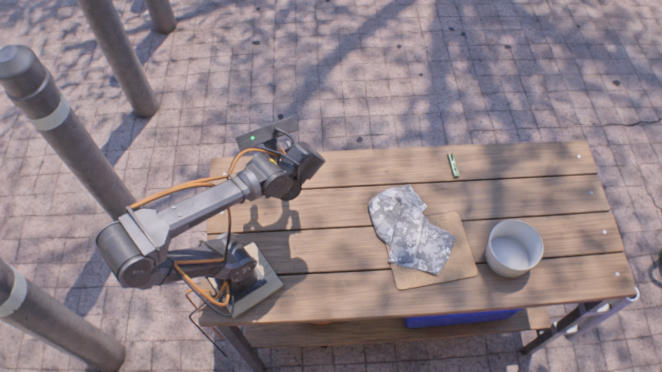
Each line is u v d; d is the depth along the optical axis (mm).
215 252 929
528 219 1159
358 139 2103
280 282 1090
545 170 1227
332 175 1238
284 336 1509
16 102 1219
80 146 1457
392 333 1503
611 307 1197
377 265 1115
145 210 750
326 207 1194
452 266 1103
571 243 1123
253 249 1132
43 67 1236
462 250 1121
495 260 1051
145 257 710
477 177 1222
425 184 1217
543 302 1056
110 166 1654
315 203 1200
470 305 1060
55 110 1305
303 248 1142
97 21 1728
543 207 1174
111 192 1693
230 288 974
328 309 1068
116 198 1733
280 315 1064
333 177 1235
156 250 712
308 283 1099
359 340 1496
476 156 1254
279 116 2179
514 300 1061
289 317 1061
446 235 1139
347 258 1126
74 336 1330
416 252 1108
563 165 1232
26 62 1159
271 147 995
